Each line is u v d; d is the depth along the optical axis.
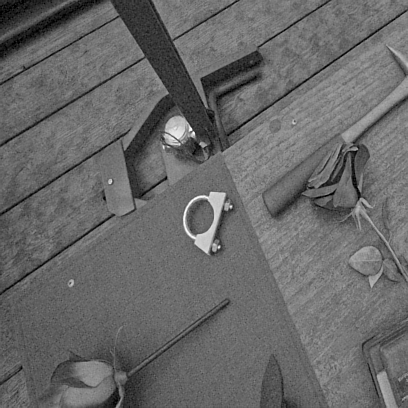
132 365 0.431
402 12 1.592
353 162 0.431
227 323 0.447
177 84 0.987
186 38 1.533
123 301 0.453
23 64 1.486
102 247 0.474
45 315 0.448
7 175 1.336
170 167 1.313
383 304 0.456
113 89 1.453
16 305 0.451
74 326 0.444
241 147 0.521
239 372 0.430
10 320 1.182
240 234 0.481
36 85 1.456
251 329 0.445
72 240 1.264
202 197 0.482
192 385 0.425
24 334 0.441
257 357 0.435
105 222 1.285
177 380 0.427
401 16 1.579
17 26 1.532
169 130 1.215
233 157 0.516
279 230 0.484
